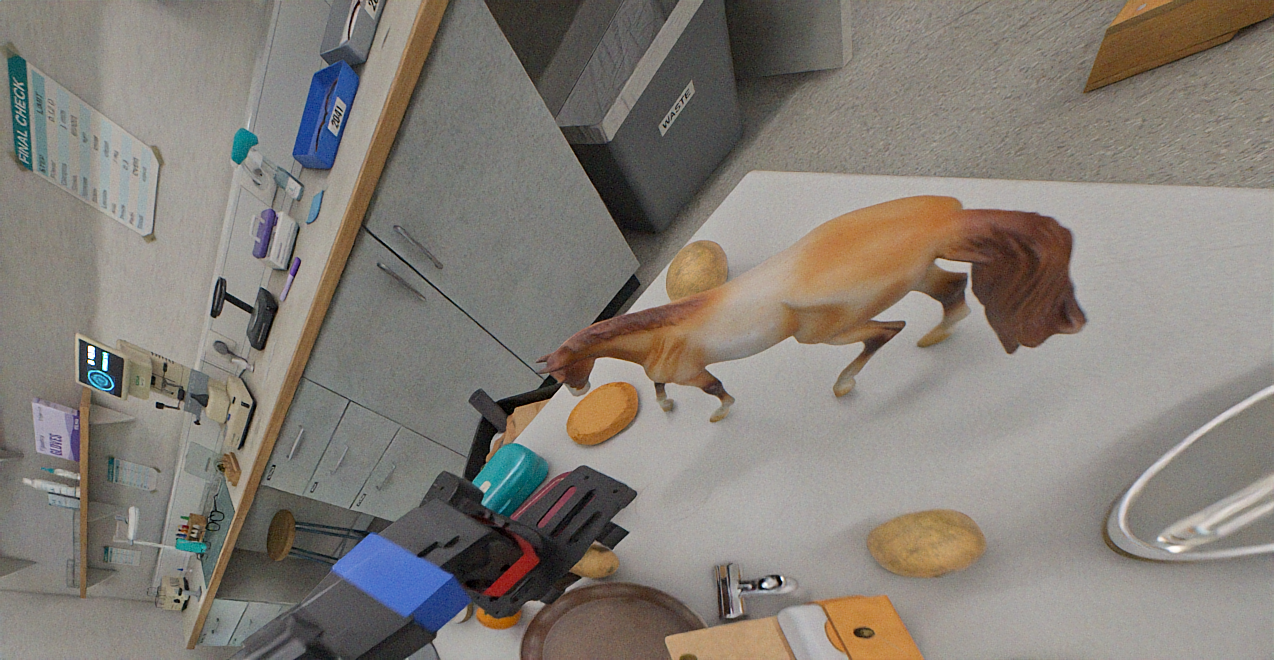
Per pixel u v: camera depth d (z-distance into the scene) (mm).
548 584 285
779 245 288
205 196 1091
